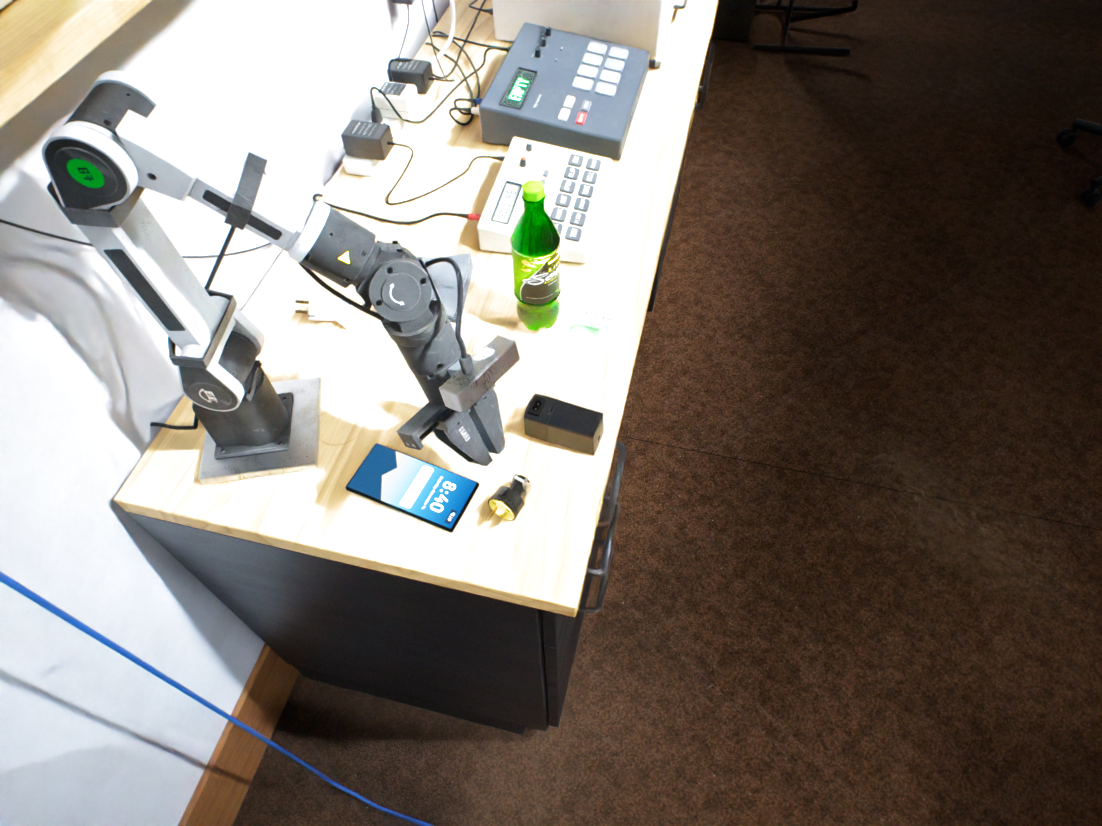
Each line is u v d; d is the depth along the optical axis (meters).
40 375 0.747
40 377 0.747
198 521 0.848
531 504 0.848
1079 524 1.653
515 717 1.291
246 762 1.329
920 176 2.411
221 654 1.194
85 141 0.523
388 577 0.843
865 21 3.027
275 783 1.363
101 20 0.461
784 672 1.469
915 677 1.459
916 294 2.090
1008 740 1.388
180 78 0.860
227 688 1.233
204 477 0.861
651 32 1.384
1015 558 1.607
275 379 0.964
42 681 0.828
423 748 1.395
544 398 0.884
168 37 0.829
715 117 2.631
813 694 1.443
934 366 1.932
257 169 0.599
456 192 1.192
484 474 0.873
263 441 0.877
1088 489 1.706
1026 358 1.944
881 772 1.359
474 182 1.207
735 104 2.678
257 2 0.971
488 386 0.689
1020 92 2.697
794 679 1.461
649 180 1.203
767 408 1.859
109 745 0.962
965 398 1.868
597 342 0.994
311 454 0.878
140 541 0.946
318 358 0.985
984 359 1.944
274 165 1.079
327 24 1.147
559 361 0.975
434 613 0.912
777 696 1.442
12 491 0.740
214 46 0.906
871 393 1.882
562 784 1.355
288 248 0.627
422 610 0.914
